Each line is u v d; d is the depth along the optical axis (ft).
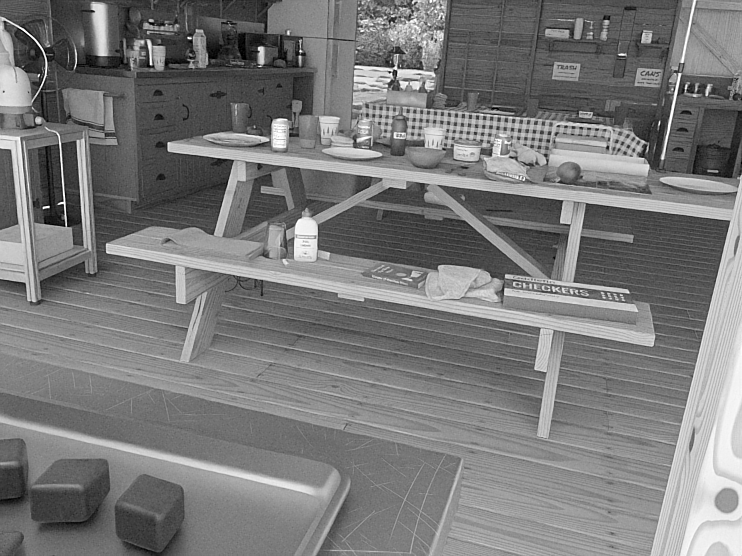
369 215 16.324
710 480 2.231
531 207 18.438
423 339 9.548
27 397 1.519
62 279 10.837
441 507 1.345
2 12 13.036
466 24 23.675
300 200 11.029
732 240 2.326
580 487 6.484
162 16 17.679
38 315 9.442
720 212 7.115
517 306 6.765
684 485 2.443
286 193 10.654
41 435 1.478
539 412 7.803
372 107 16.245
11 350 8.386
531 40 23.206
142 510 1.141
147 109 14.617
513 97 24.339
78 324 9.249
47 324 9.182
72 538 1.188
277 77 20.386
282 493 1.345
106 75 14.125
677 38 25.316
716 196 7.730
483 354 9.204
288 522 1.265
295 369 8.415
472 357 9.092
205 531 1.227
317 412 7.475
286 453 1.381
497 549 5.613
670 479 2.699
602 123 15.883
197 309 8.546
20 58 13.614
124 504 1.153
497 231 9.080
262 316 9.949
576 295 6.878
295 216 10.606
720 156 21.068
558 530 5.869
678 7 21.404
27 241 9.434
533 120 15.258
